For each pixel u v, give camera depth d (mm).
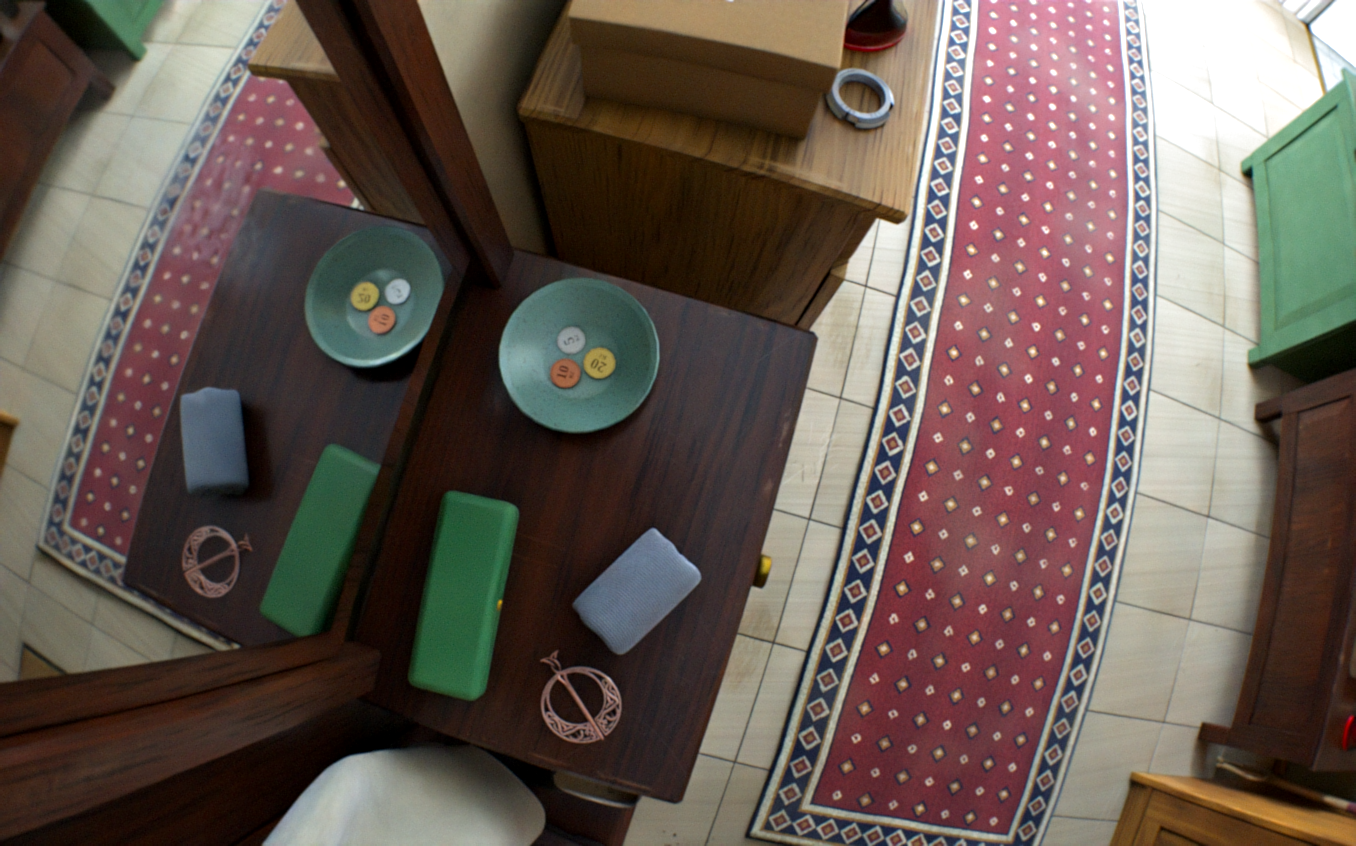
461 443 628
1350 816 849
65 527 205
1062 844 1335
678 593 556
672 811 1375
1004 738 1388
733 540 613
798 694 1411
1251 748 1160
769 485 621
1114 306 1577
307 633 444
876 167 609
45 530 194
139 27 174
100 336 206
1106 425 1520
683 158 624
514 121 685
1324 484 1195
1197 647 1419
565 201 801
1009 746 1383
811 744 1391
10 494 175
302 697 438
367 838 474
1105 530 1470
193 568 297
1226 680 1398
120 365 220
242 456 322
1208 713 1384
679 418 632
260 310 305
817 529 1488
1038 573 1458
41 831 200
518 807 648
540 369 634
